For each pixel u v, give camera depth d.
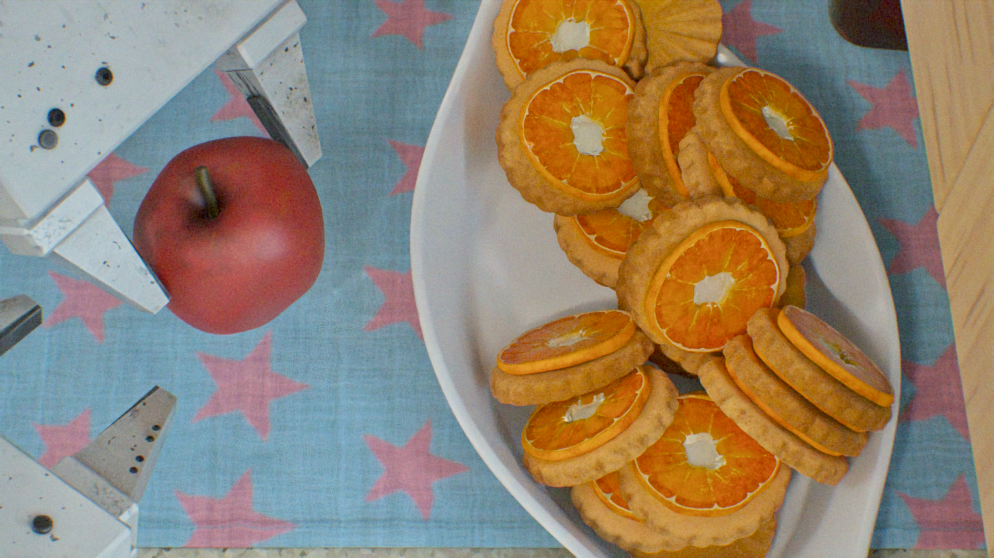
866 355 0.683
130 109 0.589
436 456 0.706
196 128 0.775
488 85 0.750
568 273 0.743
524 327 0.730
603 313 0.708
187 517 0.688
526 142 0.702
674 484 0.657
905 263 0.763
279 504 0.693
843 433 0.647
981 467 0.203
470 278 0.734
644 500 0.657
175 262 0.622
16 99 0.564
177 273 0.623
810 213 0.704
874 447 0.670
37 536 0.522
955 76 0.214
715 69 0.731
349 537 0.688
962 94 0.212
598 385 0.666
